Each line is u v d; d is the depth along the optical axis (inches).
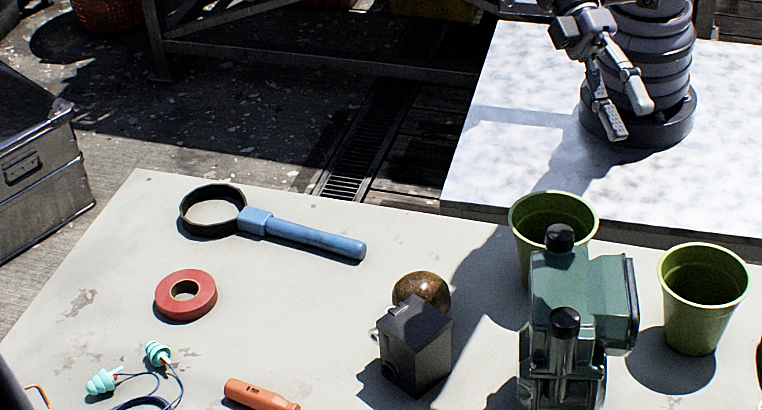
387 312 46.62
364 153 120.31
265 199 59.85
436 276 49.57
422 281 48.85
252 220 56.79
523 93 69.63
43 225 110.71
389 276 54.00
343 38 142.06
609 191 60.66
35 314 53.24
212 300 52.66
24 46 147.30
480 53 136.61
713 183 60.66
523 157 63.85
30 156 105.12
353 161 119.31
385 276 54.02
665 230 58.02
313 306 52.57
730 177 61.02
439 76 122.24
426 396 47.36
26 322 52.79
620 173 61.98
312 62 126.89
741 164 61.97
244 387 47.13
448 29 143.01
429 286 48.72
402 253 55.38
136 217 59.28
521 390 42.85
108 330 52.01
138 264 55.97
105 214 59.69
